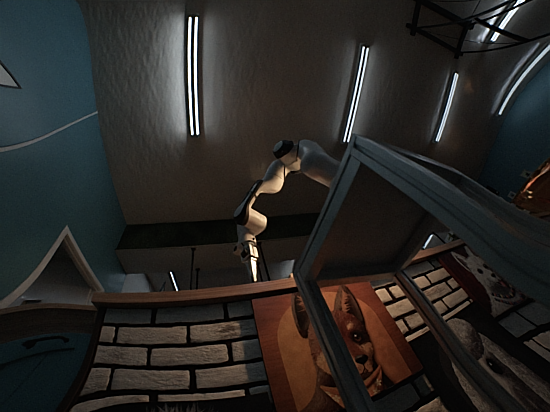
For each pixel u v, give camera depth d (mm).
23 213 1081
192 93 2379
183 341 589
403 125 3379
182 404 405
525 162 3639
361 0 2136
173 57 2128
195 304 711
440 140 3781
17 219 1036
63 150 1570
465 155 4255
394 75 2838
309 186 3617
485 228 162
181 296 696
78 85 1683
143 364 493
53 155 1419
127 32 1803
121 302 627
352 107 2908
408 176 274
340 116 3042
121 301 630
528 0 1999
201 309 700
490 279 824
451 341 415
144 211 3117
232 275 4425
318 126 3054
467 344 553
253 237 1031
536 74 3418
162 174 2880
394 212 529
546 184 4603
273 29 2210
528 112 3529
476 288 781
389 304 772
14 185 1027
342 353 376
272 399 466
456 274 872
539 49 3089
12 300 965
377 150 326
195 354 560
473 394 434
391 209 519
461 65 2913
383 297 797
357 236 542
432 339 593
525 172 3637
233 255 3219
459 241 1091
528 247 125
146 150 2639
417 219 579
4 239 957
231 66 2354
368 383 488
